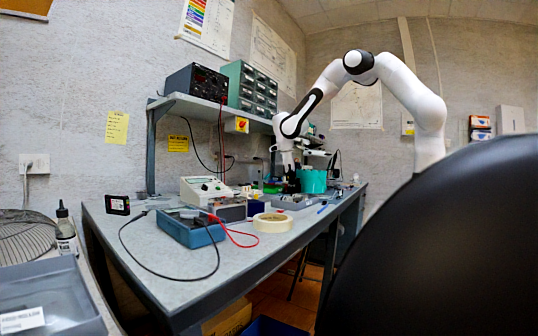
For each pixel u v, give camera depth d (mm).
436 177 126
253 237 417
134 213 519
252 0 1343
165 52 840
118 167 729
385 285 130
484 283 76
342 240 1662
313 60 2259
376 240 150
